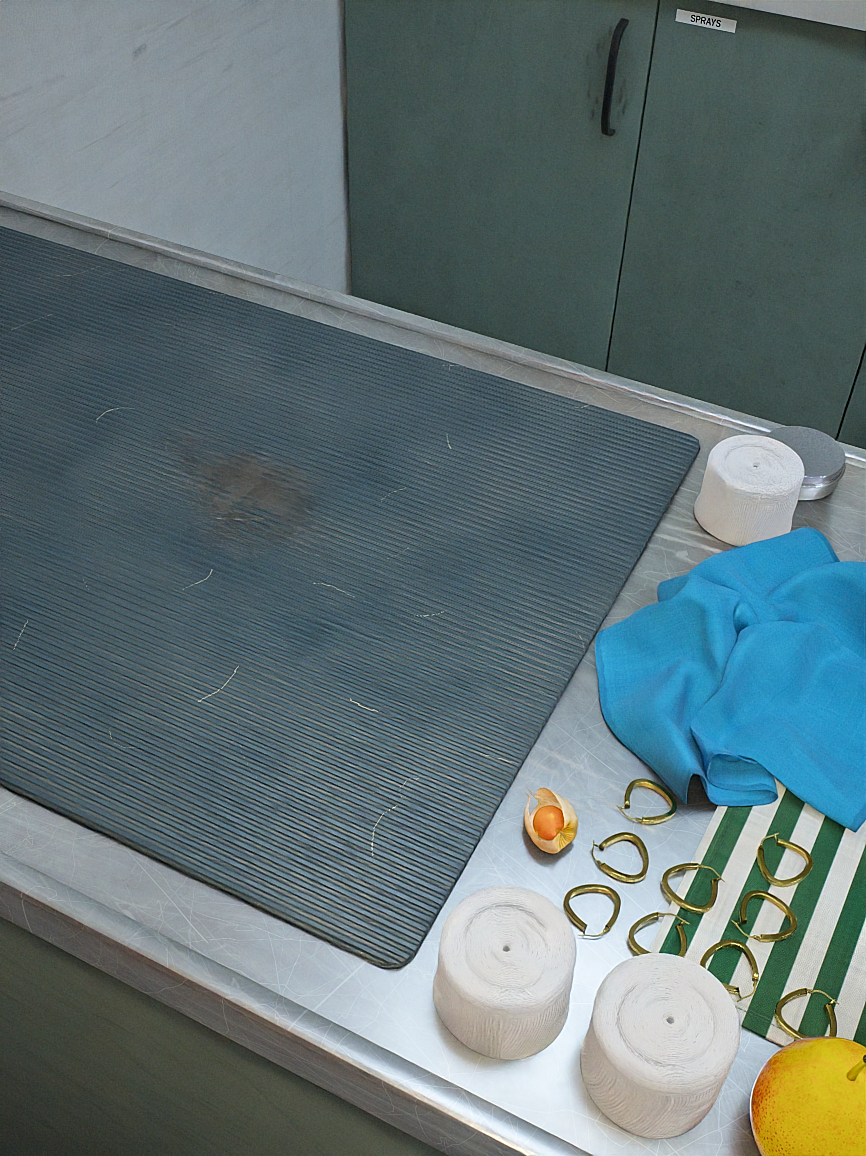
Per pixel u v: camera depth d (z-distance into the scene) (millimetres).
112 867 677
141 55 1586
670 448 945
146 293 1085
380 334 1058
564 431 957
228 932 651
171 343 1030
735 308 1959
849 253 1819
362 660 782
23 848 684
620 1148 576
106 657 779
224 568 839
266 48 1828
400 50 1951
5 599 813
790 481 849
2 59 1381
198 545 855
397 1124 614
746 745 728
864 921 661
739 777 723
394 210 2144
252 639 793
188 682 766
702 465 940
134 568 837
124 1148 1016
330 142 2084
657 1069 553
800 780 713
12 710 746
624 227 1961
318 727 743
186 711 749
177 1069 829
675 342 2048
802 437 931
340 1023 616
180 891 667
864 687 759
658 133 1841
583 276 2051
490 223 2071
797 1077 542
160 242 1147
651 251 1966
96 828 690
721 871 681
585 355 2147
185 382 991
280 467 917
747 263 1903
